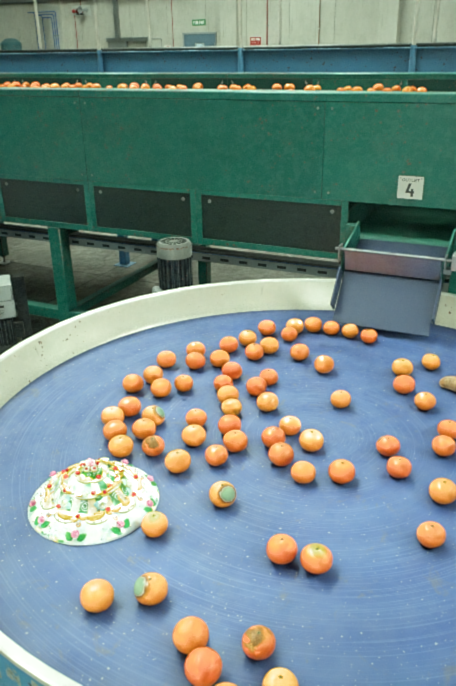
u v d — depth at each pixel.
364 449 1.849
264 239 3.040
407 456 1.814
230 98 2.850
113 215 3.348
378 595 1.362
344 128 2.694
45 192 3.477
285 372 2.287
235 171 2.969
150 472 1.768
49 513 1.567
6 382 2.154
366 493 1.669
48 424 2.001
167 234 3.249
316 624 1.297
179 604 1.350
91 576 1.426
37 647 1.260
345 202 2.809
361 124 2.660
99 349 2.488
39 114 3.302
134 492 1.615
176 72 5.088
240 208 3.032
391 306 2.554
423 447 1.852
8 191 3.582
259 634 1.216
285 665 1.213
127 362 2.382
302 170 2.836
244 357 2.402
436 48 4.271
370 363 2.339
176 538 1.530
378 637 1.266
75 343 2.448
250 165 2.928
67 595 1.378
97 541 1.517
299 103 2.733
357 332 2.522
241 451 1.851
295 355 2.342
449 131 2.531
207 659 1.163
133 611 1.335
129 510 1.575
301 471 1.686
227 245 3.130
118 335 2.586
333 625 1.294
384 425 1.962
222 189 3.030
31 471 1.782
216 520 1.585
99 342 2.528
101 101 3.125
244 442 1.825
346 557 1.464
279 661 1.221
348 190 2.784
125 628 1.297
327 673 1.196
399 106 2.573
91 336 2.503
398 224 2.975
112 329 2.569
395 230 2.883
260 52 4.758
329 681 1.181
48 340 2.349
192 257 3.336
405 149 2.624
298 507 1.624
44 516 1.571
